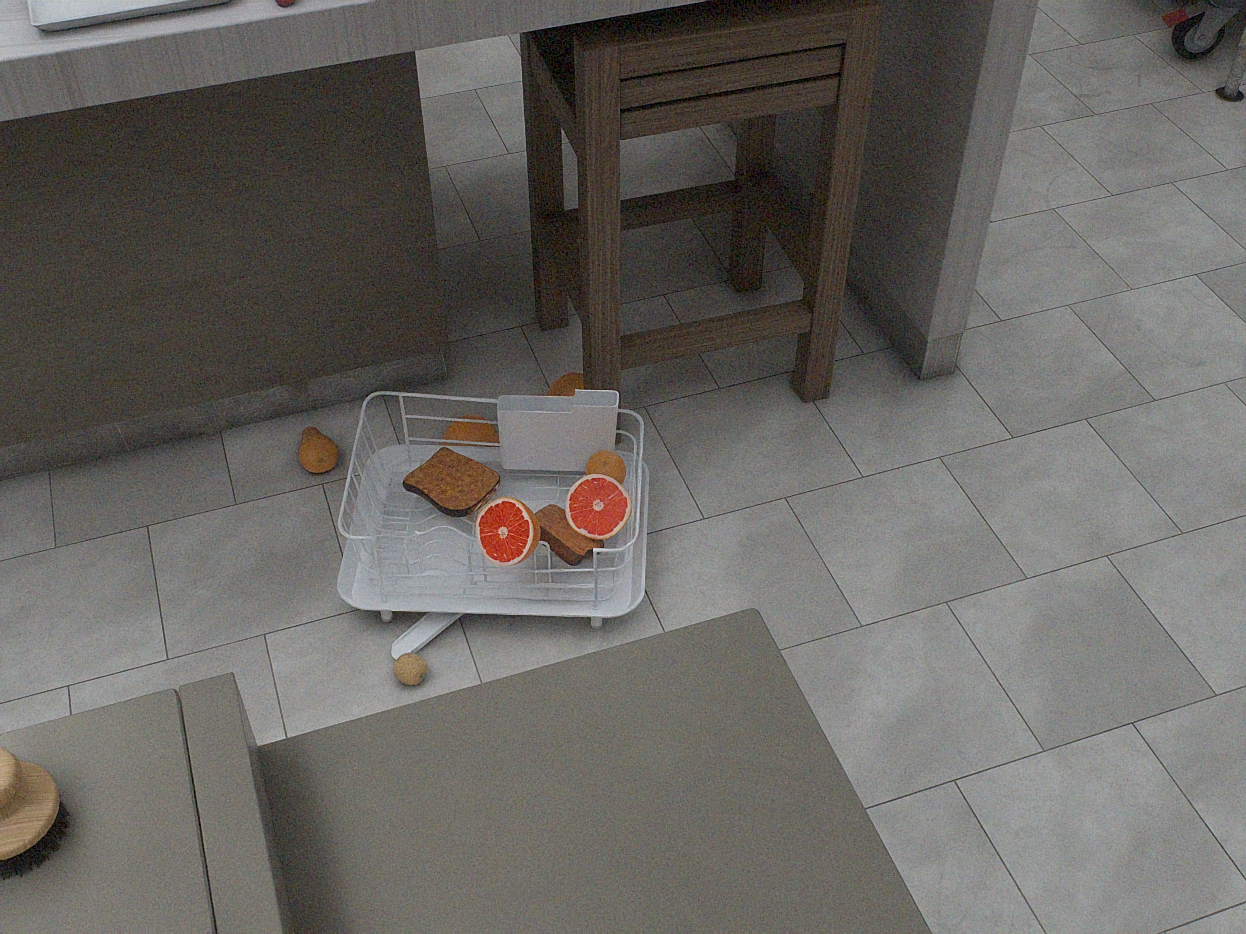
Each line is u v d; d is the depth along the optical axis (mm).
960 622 2242
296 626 2239
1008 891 1914
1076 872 1933
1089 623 2240
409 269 2424
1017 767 2052
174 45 1732
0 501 2433
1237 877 1928
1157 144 3221
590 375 2398
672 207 2644
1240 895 1909
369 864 1062
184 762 1008
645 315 2788
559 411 2312
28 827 930
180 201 2191
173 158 2138
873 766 2054
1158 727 2100
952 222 2389
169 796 989
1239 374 2661
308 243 2320
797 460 2500
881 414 2584
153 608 2265
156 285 2278
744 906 1037
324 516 2407
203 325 2360
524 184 3112
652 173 3142
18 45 1699
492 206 3053
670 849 1070
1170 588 2290
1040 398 2614
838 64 2120
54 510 2418
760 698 1168
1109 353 2704
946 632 2228
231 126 2134
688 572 2317
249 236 2274
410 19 1813
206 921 922
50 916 925
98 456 2502
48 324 2260
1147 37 3571
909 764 2056
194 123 2111
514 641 2217
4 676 2171
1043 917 1887
